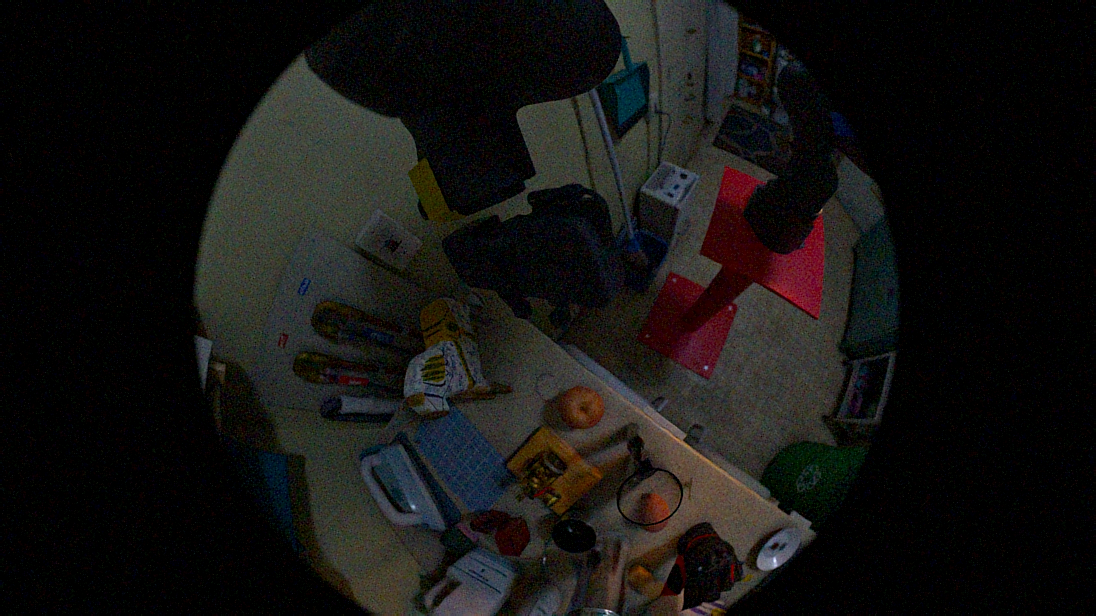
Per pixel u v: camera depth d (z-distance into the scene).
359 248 0.351
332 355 0.383
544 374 0.468
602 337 1.360
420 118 0.116
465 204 0.151
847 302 0.800
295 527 0.156
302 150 0.178
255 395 0.230
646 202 1.087
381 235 0.345
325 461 0.362
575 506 0.359
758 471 0.794
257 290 0.207
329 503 0.276
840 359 0.747
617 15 0.337
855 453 0.283
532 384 0.468
